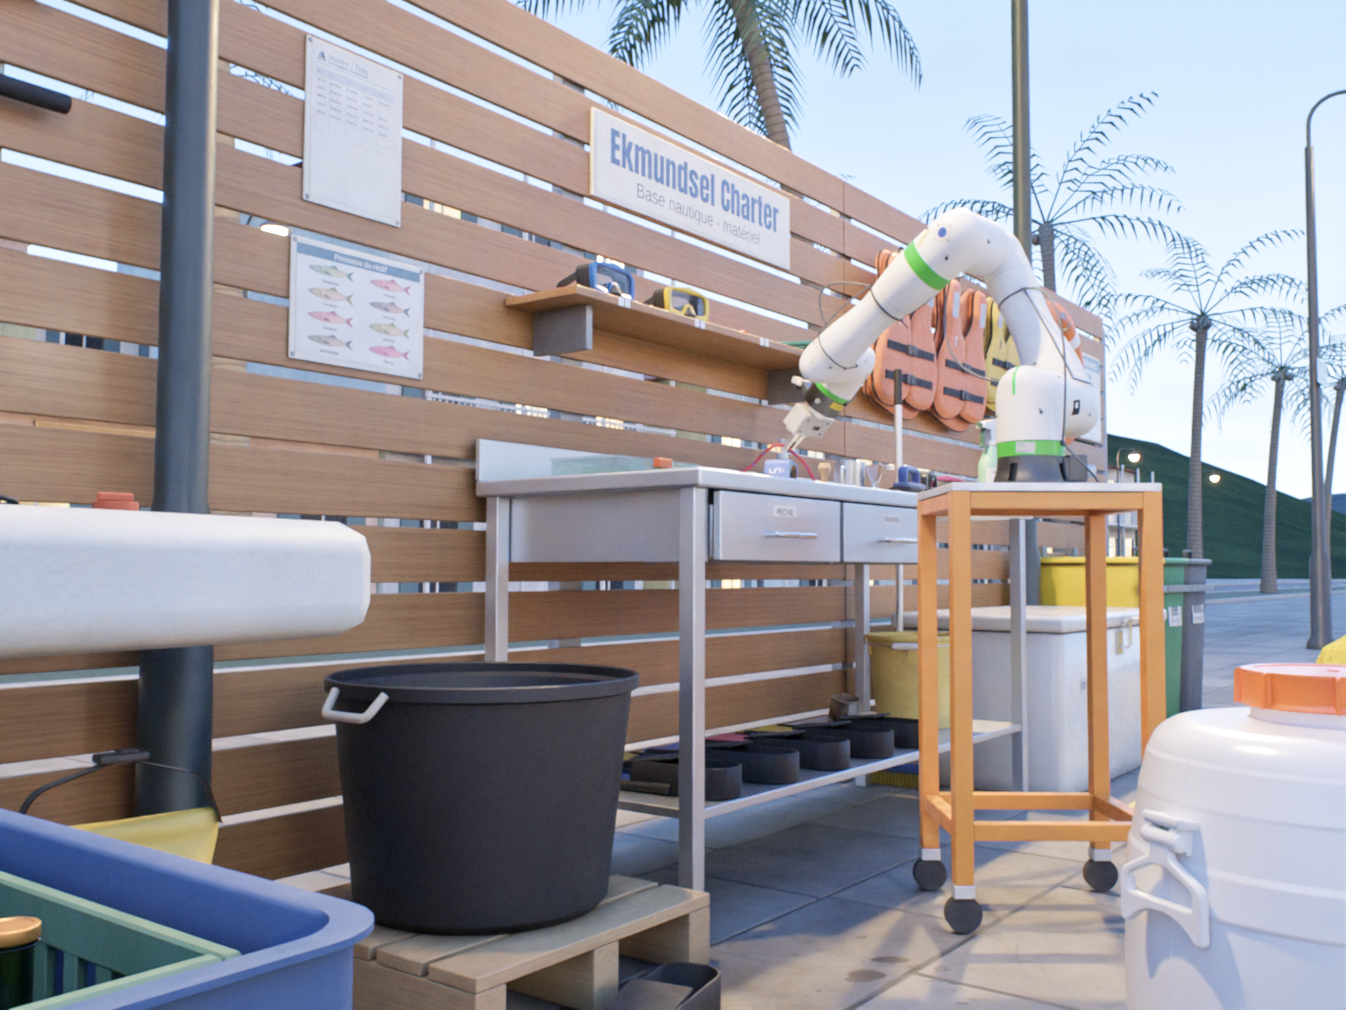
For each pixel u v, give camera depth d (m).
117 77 1.993
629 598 3.023
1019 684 3.529
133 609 1.238
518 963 1.726
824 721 3.568
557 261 2.846
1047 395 2.426
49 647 1.177
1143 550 2.310
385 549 2.410
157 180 2.044
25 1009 0.537
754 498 2.370
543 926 1.889
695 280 3.293
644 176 3.106
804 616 3.700
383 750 1.854
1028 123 5.026
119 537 1.232
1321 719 1.190
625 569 3.013
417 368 2.482
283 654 2.213
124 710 1.969
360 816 1.901
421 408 2.496
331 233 2.328
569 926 1.903
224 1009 0.534
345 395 2.343
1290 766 1.117
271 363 2.212
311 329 2.276
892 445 4.212
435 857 1.834
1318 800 1.093
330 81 2.329
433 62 2.552
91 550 1.198
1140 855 1.248
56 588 1.163
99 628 1.211
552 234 2.834
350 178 2.360
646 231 3.124
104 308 1.963
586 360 2.919
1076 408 2.499
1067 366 2.551
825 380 2.845
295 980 0.564
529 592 2.736
